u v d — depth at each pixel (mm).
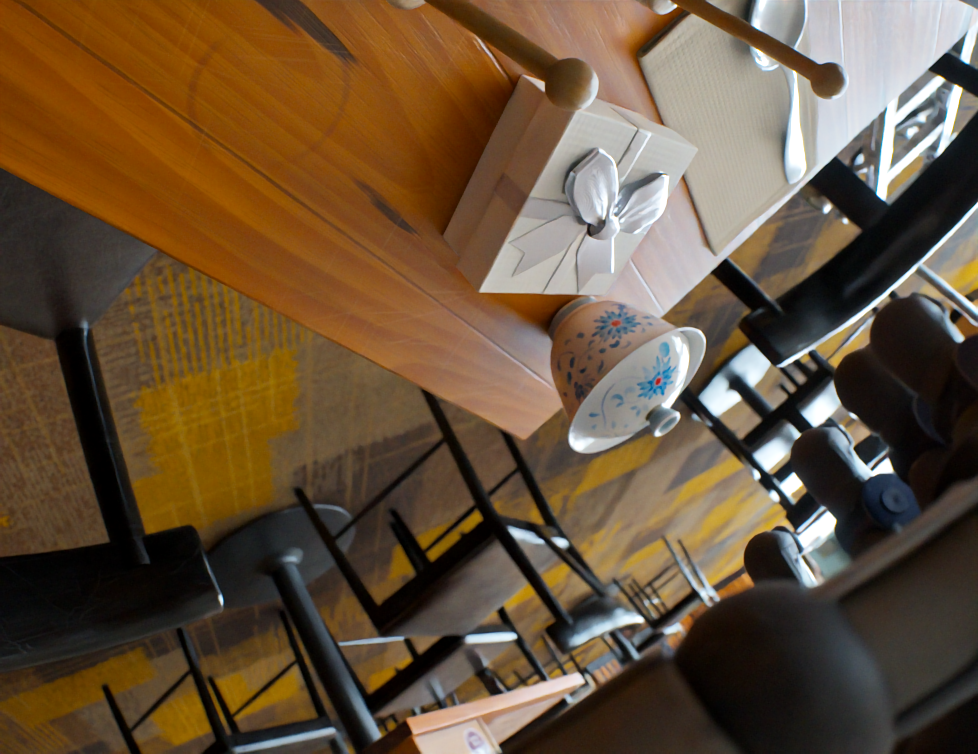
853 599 59
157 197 228
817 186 815
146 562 447
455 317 370
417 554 2028
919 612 56
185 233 245
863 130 2026
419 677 2009
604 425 386
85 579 423
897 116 1498
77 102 190
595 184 277
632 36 289
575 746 59
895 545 60
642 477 3284
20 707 1817
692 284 488
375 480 1962
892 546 60
